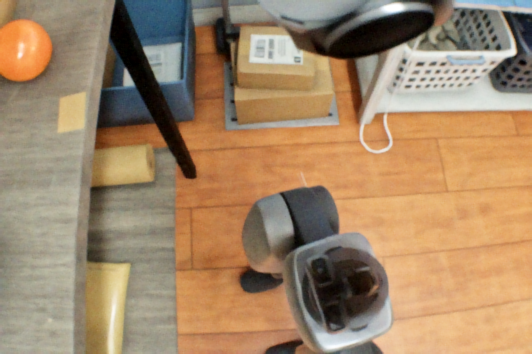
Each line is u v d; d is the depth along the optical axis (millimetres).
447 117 1393
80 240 382
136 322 996
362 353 483
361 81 1335
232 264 1235
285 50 1177
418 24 192
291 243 555
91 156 423
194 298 1203
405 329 1166
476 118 1392
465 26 1310
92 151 426
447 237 1255
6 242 369
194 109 1394
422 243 1250
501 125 1384
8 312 347
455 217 1275
